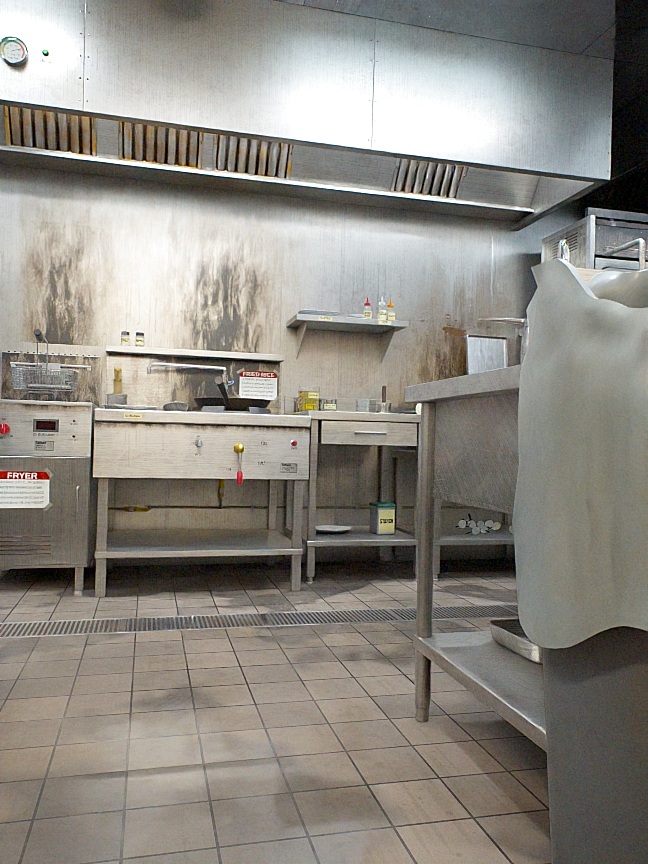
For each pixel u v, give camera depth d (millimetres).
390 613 2741
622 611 628
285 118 2965
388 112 3077
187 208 3703
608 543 654
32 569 3469
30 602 2791
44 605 2747
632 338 633
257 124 2936
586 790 732
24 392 3409
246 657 2150
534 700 1292
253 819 1241
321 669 2055
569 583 709
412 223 4010
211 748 1517
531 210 3980
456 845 1178
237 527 3763
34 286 3520
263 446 3057
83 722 1640
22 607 2708
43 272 3528
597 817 715
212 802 1295
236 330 3762
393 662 2137
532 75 3247
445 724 1678
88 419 3009
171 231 3683
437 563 3413
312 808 1282
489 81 3194
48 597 2882
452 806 1302
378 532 3516
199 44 2879
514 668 1473
